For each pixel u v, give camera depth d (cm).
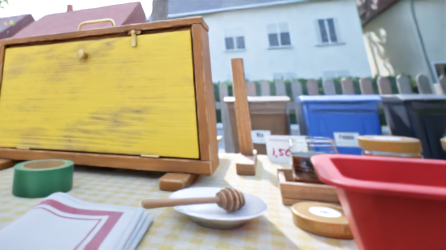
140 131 56.8
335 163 28.8
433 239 18.5
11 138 68.0
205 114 52.6
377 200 19.8
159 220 36.1
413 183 26.2
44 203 36.4
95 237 29.0
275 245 29.6
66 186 47.7
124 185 51.3
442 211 18.4
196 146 52.2
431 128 197.0
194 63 55.8
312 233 32.0
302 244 29.7
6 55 75.2
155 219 36.4
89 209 36.1
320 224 31.6
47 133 64.6
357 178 27.9
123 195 45.9
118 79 61.4
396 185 19.3
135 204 41.8
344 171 28.5
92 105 62.2
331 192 39.1
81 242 28.3
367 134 209.3
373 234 19.9
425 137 197.7
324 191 39.4
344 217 32.7
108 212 35.2
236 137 241.4
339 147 214.8
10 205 41.9
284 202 40.8
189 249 28.9
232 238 31.2
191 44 57.4
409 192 18.3
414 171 26.5
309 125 228.2
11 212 39.2
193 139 52.7
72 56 67.3
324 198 39.3
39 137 65.2
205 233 32.4
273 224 34.6
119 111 59.5
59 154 61.8
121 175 58.3
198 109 53.3
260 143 234.6
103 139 59.3
